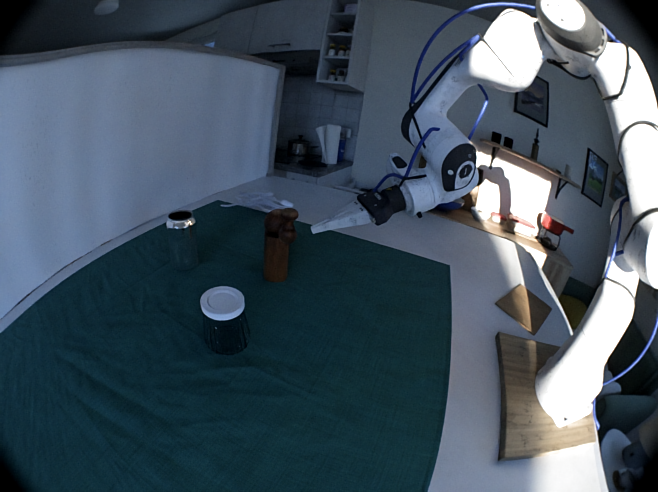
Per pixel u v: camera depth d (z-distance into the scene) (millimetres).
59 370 204
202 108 773
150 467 165
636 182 108
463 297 586
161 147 684
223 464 211
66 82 235
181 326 397
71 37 611
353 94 1734
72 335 282
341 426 290
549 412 244
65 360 230
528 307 556
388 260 700
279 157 1701
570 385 224
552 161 1292
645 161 80
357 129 1837
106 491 86
